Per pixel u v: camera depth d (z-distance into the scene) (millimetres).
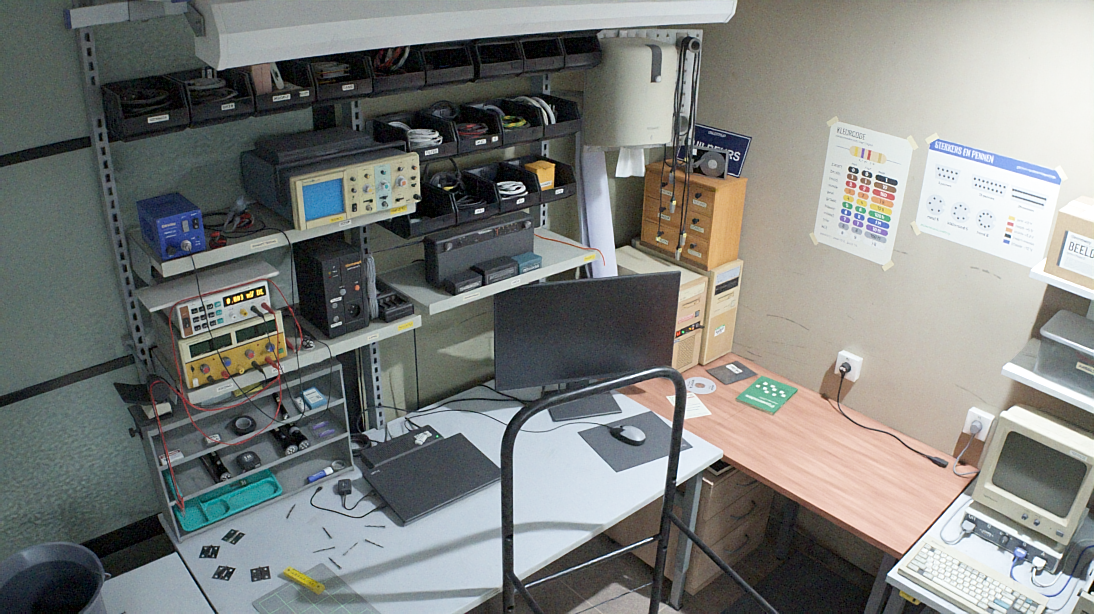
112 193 1793
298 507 2214
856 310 2662
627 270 2932
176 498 1993
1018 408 2025
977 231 2254
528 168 2455
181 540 2042
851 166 2520
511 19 1523
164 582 1907
